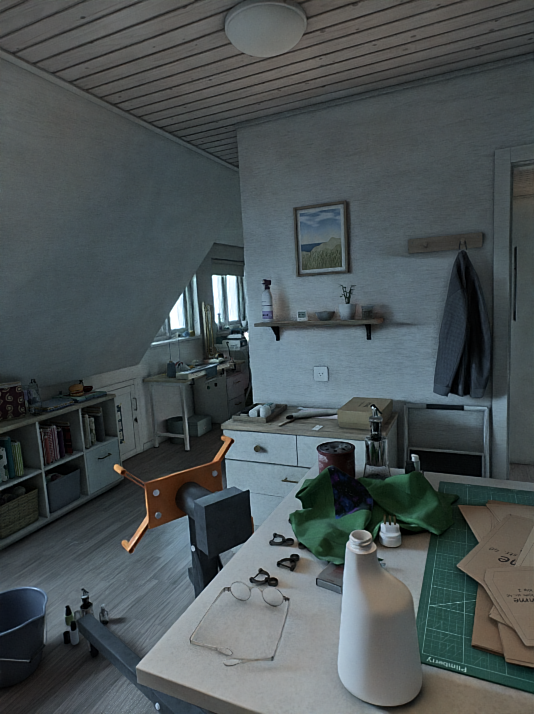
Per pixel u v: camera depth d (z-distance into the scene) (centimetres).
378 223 235.4
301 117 244.0
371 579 52.6
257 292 269.4
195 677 58.7
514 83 202.7
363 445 208.5
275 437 226.9
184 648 63.7
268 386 275.3
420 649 60.8
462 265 215.2
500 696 53.6
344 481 101.2
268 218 260.0
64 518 325.9
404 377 241.0
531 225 351.4
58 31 163.3
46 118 207.5
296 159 248.4
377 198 233.8
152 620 216.0
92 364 389.8
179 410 523.1
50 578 254.3
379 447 112.9
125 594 236.6
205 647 63.7
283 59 191.3
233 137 281.0
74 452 343.5
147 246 332.8
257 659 60.0
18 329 290.0
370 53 191.1
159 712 157.3
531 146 202.3
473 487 108.7
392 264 235.4
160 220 323.2
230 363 528.6
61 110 210.3
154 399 481.9
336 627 66.1
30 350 313.6
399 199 229.5
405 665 51.8
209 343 560.2
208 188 340.4
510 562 76.1
